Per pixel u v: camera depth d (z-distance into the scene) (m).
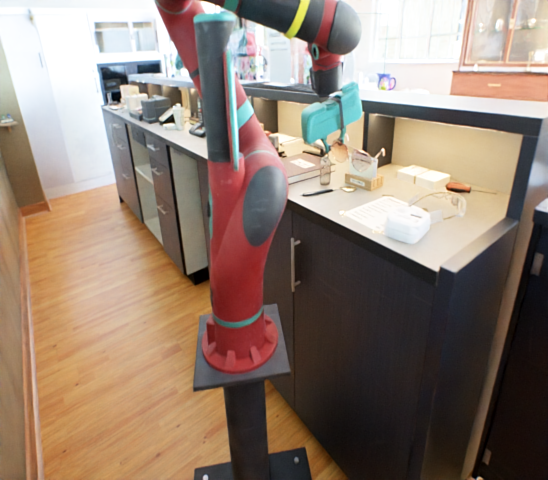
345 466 1.219
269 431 1.500
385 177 1.262
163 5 0.725
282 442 1.455
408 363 0.867
